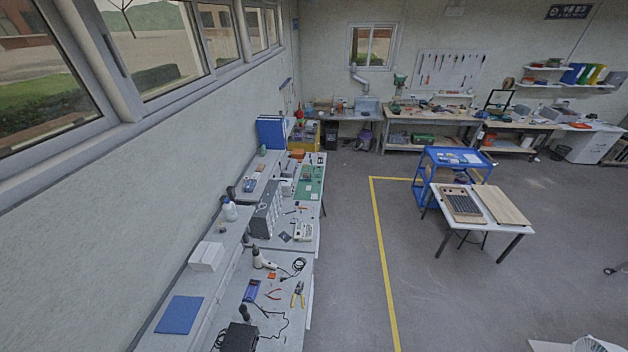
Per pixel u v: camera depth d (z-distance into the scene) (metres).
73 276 0.674
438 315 2.082
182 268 1.120
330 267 2.489
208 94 1.318
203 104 1.273
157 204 0.980
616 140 3.789
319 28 3.822
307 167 2.816
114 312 0.810
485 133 3.946
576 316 2.063
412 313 2.098
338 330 1.991
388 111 4.041
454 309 2.123
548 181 3.717
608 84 3.692
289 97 3.446
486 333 1.961
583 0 3.247
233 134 1.660
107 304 0.783
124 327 0.853
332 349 1.878
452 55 3.817
